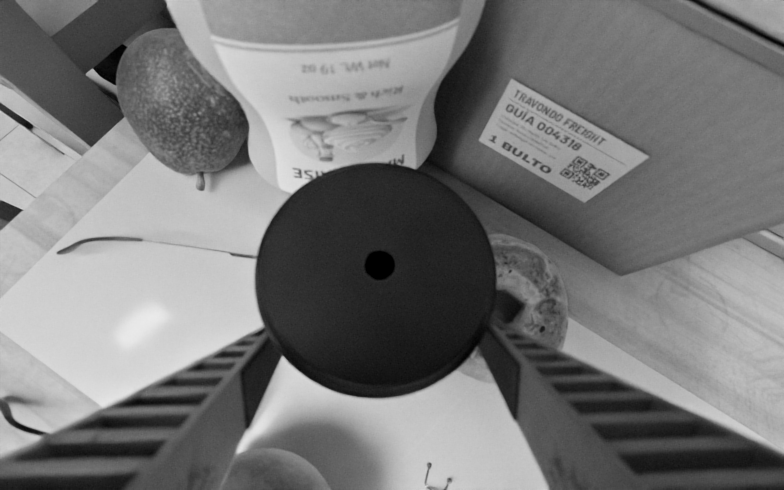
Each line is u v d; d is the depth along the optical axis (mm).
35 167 1123
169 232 233
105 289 219
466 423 214
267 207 243
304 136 146
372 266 229
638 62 133
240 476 148
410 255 125
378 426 210
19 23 204
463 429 213
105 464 63
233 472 150
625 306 245
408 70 117
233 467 154
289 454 170
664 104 141
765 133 130
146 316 217
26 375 203
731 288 256
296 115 131
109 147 247
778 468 63
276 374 213
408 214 129
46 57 223
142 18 263
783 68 112
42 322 211
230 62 107
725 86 125
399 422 212
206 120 199
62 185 236
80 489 62
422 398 216
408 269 123
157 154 213
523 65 160
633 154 165
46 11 227
